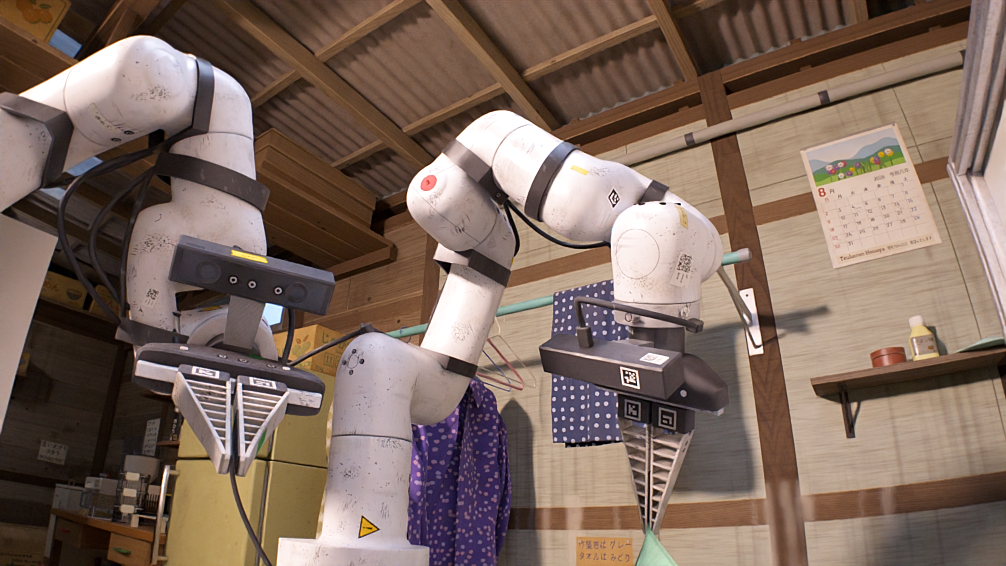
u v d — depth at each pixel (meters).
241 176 0.473
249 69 2.159
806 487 1.325
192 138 0.456
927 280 1.320
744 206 1.689
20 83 1.463
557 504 1.691
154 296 0.435
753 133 1.758
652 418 0.501
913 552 1.130
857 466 1.273
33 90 0.401
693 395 0.461
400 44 2.042
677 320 0.429
